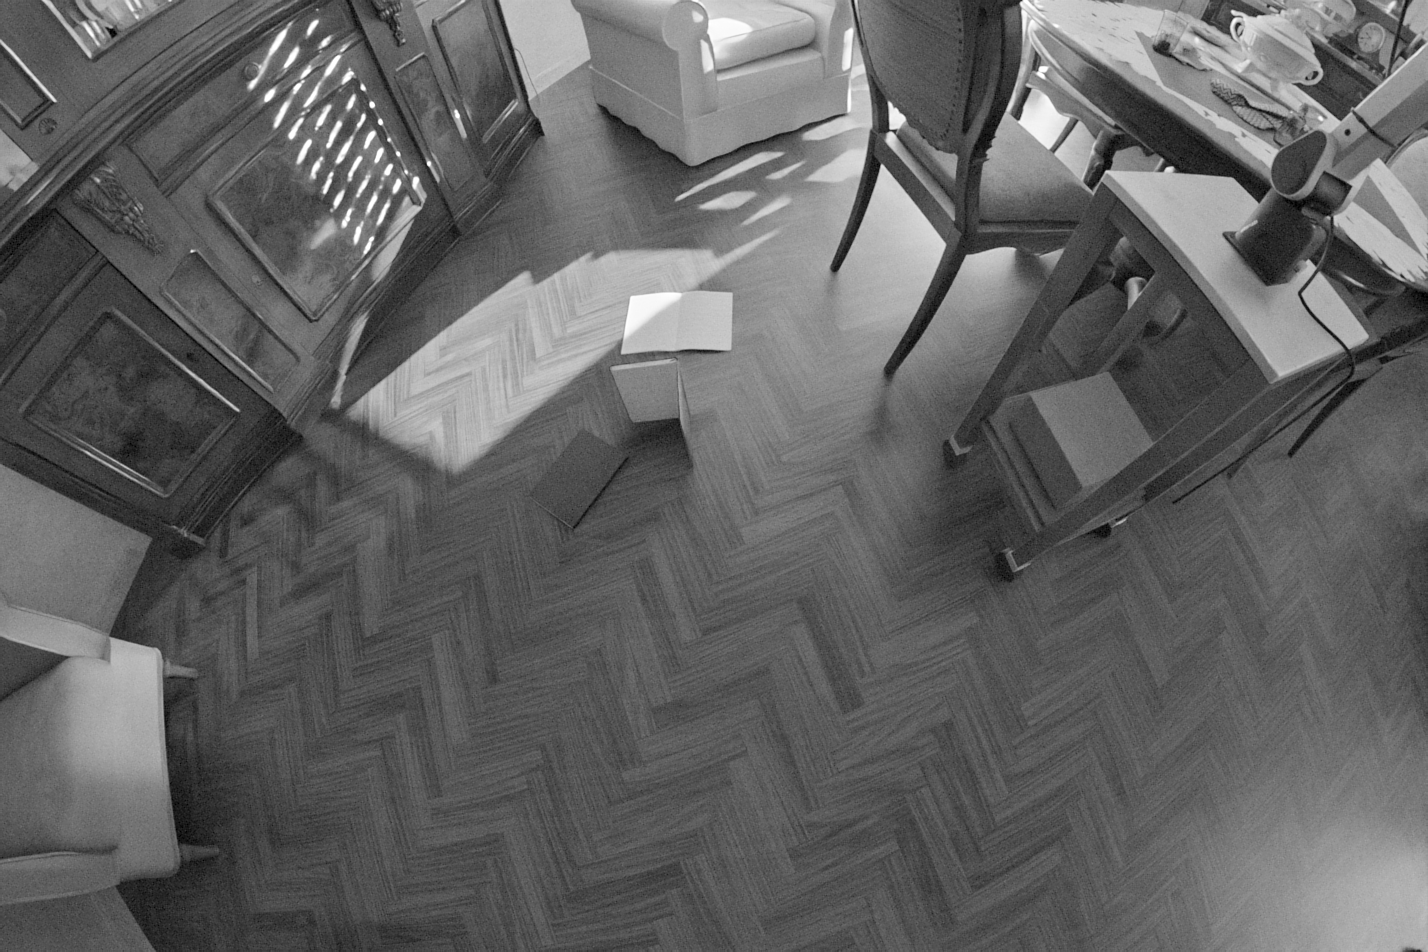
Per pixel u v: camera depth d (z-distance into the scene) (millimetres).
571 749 915
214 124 647
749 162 1680
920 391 1243
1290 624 941
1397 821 649
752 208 1556
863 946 746
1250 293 399
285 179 893
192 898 666
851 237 1309
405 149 1196
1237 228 452
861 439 1188
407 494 1152
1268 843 720
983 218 872
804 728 930
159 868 544
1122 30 749
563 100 2005
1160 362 1293
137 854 508
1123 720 896
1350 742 780
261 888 718
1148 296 743
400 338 1377
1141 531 1073
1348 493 1091
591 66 1806
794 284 1401
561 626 1018
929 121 747
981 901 768
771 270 1426
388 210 1248
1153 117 632
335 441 1227
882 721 931
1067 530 775
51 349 512
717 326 1331
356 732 907
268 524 1122
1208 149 579
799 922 772
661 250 1476
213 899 678
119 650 679
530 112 1750
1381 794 696
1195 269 413
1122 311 1378
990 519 1099
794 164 1671
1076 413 840
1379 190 575
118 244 552
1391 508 1059
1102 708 911
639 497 1137
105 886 411
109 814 484
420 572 1067
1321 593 966
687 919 777
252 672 947
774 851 833
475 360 1321
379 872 779
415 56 1034
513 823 848
